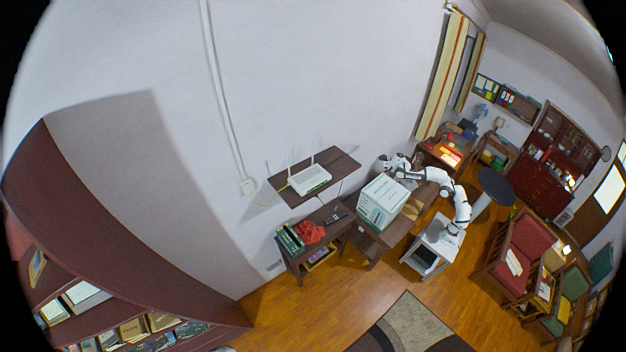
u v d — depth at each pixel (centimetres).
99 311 33.8
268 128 80.5
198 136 61.5
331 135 111.1
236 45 51.4
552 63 133.5
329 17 63.9
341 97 97.6
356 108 111.1
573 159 140.3
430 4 92.1
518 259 139.8
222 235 99.0
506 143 259.4
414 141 222.2
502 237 160.7
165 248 75.5
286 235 120.8
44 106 15.7
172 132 53.8
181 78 46.4
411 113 168.8
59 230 18.3
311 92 83.5
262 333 143.8
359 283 183.4
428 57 131.1
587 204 132.3
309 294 175.4
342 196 170.8
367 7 69.9
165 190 62.5
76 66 20.4
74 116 26.2
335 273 192.0
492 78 249.5
